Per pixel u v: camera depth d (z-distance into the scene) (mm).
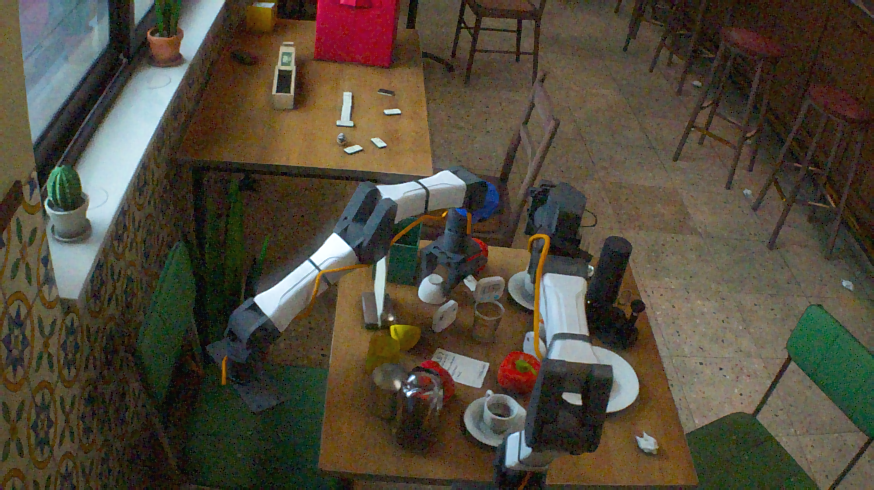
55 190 1369
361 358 1545
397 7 2547
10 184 1043
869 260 3512
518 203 2384
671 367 2736
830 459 2425
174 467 1608
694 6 5766
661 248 3344
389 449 1370
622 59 5128
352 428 1398
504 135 3986
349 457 1343
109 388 1656
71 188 1380
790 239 3561
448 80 4446
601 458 1407
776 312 3076
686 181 3866
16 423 1092
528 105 2565
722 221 3601
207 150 2100
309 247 3038
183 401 2331
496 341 1634
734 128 4503
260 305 1397
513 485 1235
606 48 5254
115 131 1786
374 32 2590
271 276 2870
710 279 3205
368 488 2173
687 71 5119
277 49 2702
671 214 3585
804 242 3559
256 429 1728
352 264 1442
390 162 2161
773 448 1856
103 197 1565
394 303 1691
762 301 3125
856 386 1646
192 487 1613
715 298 3102
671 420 1503
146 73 2054
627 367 1588
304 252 3009
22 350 1125
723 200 3766
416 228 1788
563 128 4143
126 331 1797
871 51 3462
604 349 1624
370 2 2523
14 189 1039
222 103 2329
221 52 2833
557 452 1032
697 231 3497
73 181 1376
